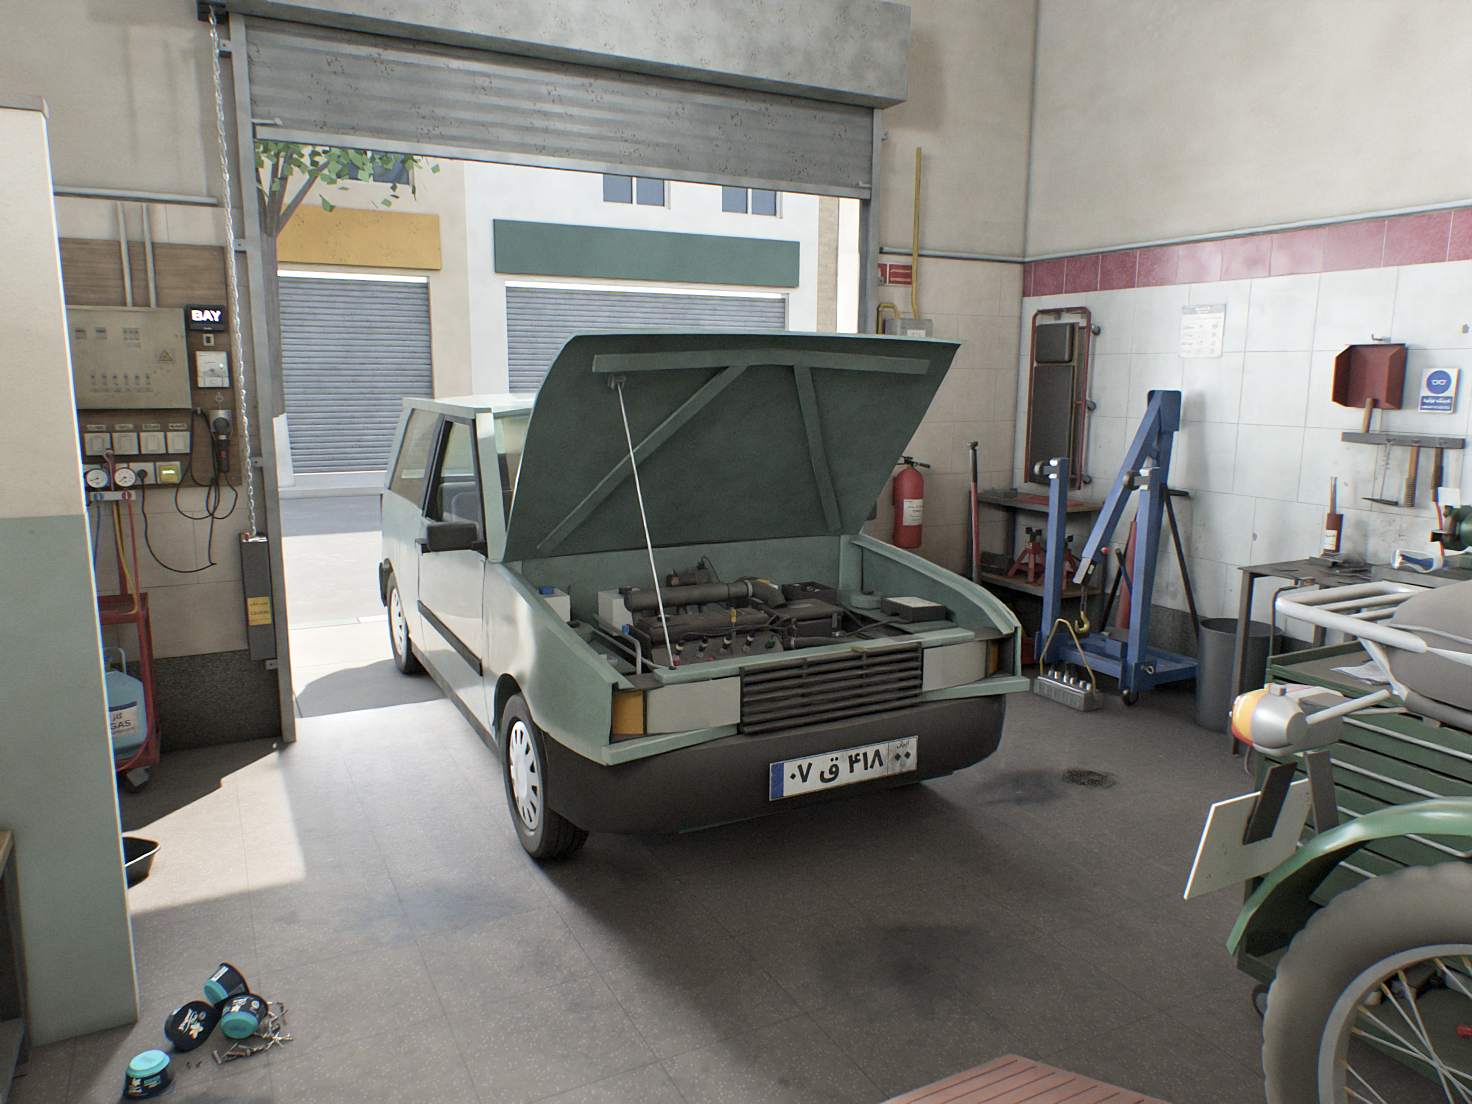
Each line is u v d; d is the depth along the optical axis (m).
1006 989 2.692
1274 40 4.576
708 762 2.899
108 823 2.438
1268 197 4.657
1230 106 4.789
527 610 3.170
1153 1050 2.453
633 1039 2.480
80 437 3.985
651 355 3.064
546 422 3.160
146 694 3.829
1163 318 5.191
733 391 3.388
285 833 3.567
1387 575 3.701
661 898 3.145
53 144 3.826
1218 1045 2.473
